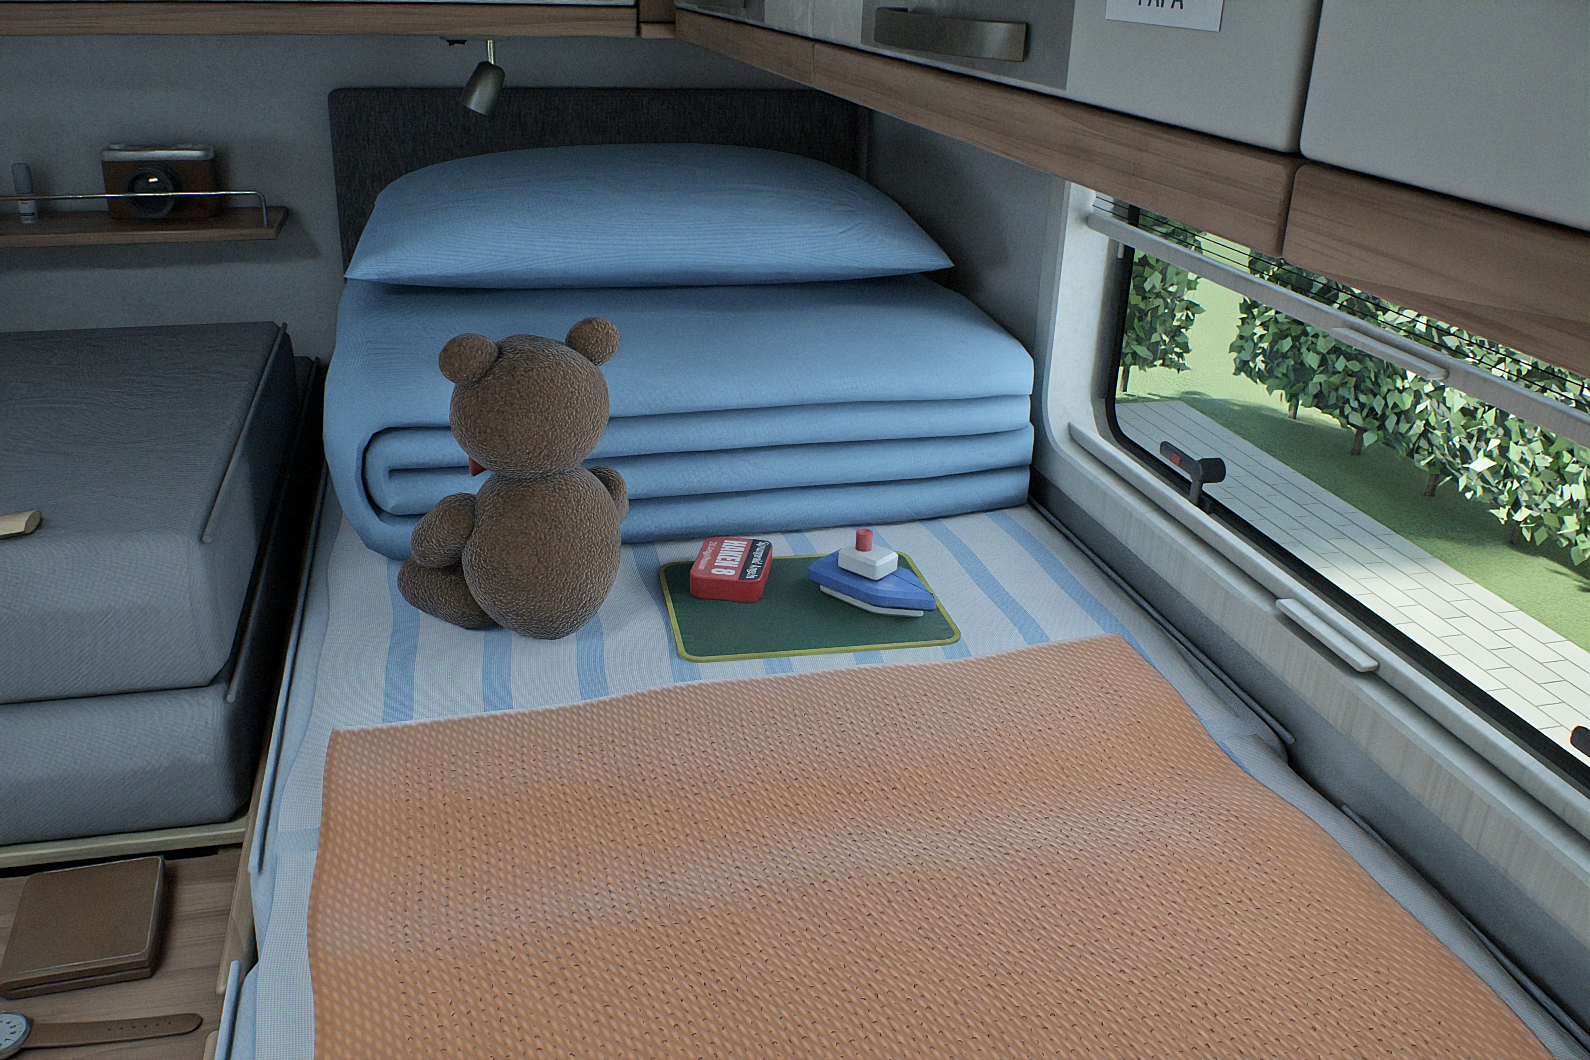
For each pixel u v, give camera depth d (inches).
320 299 67.41
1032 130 22.14
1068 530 49.71
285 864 30.07
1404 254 13.67
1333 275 14.85
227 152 63.50
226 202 64.40
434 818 31.58
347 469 42.92
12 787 34.87
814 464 46.85
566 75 66.08
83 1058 29.74
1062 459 49.24
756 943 27.86
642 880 29.92
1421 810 32.53
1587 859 27.14
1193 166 17.46
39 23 48.35
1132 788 34.01
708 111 67.41
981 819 32.57
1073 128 20.70
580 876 30.04
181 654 35.90
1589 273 11.39
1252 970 27.49
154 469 39.94
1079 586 44.76
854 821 32.35
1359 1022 26.14
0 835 35.32
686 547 46.69
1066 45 20.54
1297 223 15.40
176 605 35.33
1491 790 29.44
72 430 42.89
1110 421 50.85
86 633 34.99
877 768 34.16
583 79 66.36
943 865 30.47
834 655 39.84
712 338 47.34
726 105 67.52
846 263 52.01
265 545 46.29
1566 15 11.28
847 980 26.91
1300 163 15.60
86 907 33.47
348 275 47.78
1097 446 48.39
